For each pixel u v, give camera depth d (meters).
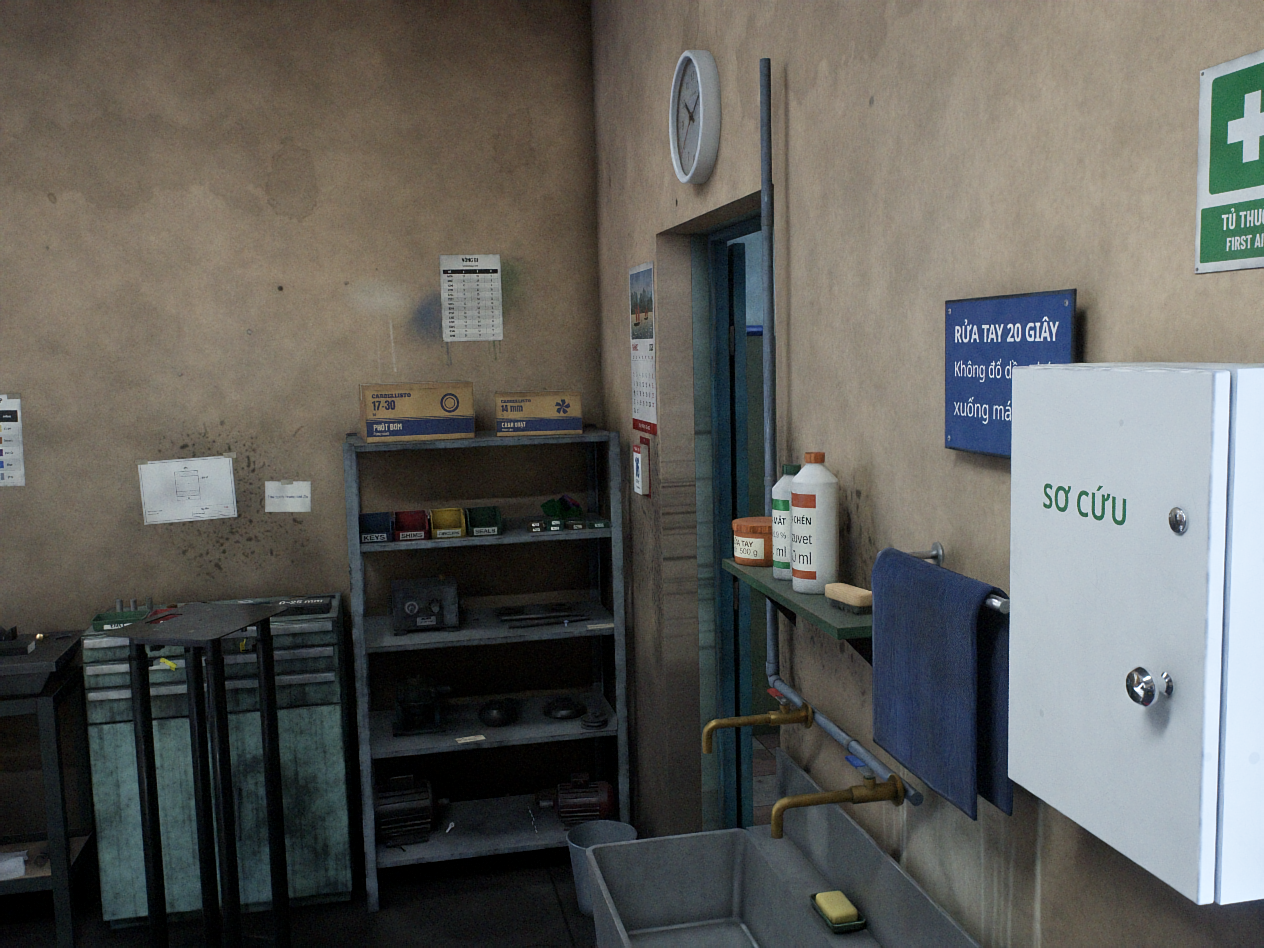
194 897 3.620
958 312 1.526
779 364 2.297
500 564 4.142
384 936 3.539
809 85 2.069
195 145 3.781
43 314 3.737
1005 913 1.536
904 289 1.738
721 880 2.321
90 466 3.815
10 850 3.711
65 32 3.666
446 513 3.814
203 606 3.312
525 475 4.127
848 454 1.978
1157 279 1.175
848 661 2.023
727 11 2.511
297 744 3.638
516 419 3.728
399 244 3.952
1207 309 1.106
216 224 3.820
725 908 2.324
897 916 1.797
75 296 3.752
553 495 4.157
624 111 3.562
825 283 2.041
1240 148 1.052
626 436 3.772
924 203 1.661
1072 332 1.279
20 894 3.881
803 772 2.195
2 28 3.627
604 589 4.234
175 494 3.879
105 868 3.553
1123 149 1.218
